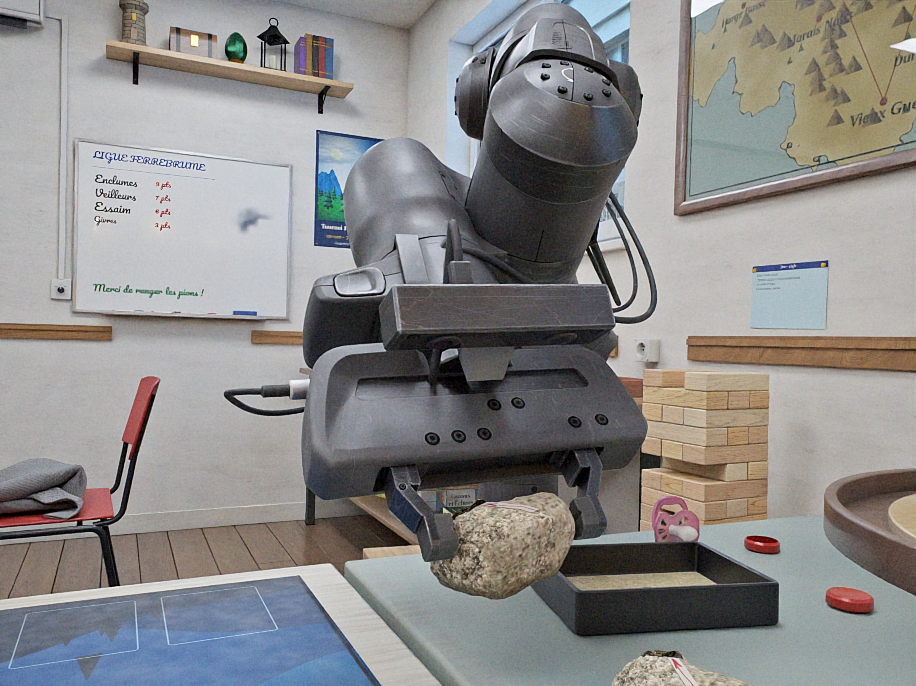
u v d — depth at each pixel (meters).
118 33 3.470
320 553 3.254
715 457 1.477
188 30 3.471
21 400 3.329
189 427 3.617
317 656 0.450
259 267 3.731
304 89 3.783
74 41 3.397
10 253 3.304
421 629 0.499
